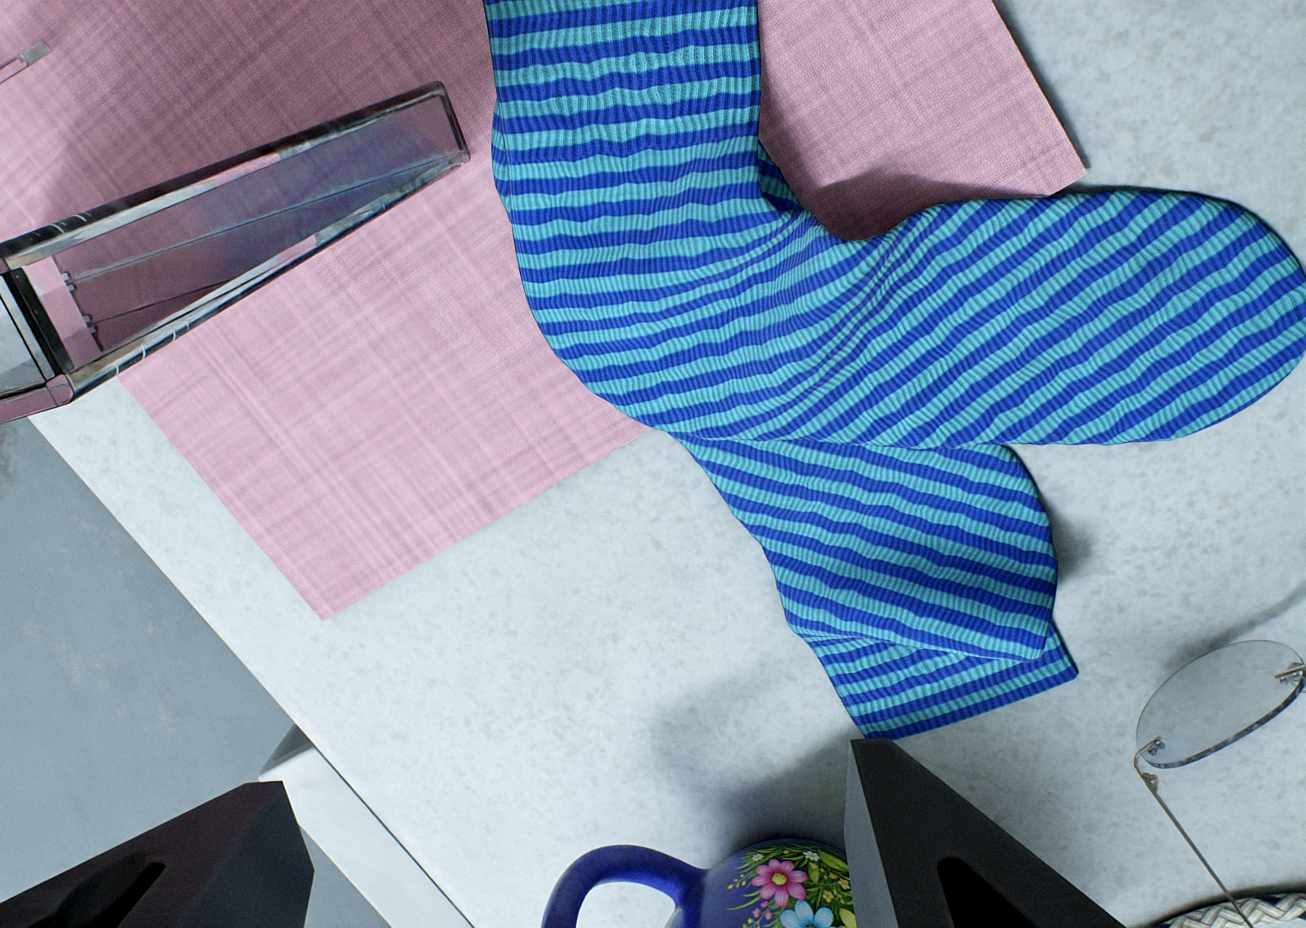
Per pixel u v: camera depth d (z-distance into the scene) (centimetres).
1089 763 38.7
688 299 32.9
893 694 38.6
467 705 42.5
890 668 38.2
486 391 36.6
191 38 33.6
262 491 39.8
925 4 29.8
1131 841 39.6
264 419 38.5
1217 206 30.6
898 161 31.5
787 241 32.2
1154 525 34.8
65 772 170.5
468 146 33.5
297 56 33.3
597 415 36.3
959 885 11.5
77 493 148.9
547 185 32.9
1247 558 34.7
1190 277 31.4
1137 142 30.5
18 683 164.8
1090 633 36.7
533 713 42.1
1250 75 29.4
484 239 34.5
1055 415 33.7
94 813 173.0
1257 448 33.3
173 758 165.3
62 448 41.2
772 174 31.9
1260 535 34.4
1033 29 29.9
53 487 149.2
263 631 42.8
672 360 34.4
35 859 179.8
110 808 172.0
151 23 33.7
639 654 40.2
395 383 37.1
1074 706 37.9
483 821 44.7
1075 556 35.7
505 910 46.5
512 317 35.4
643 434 36.7
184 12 33.4
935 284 32.5
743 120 30.9
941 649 34.8
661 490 37.4
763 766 41.2
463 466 37.9
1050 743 38.6
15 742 169.9
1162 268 31.4
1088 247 31.5
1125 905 40.8
